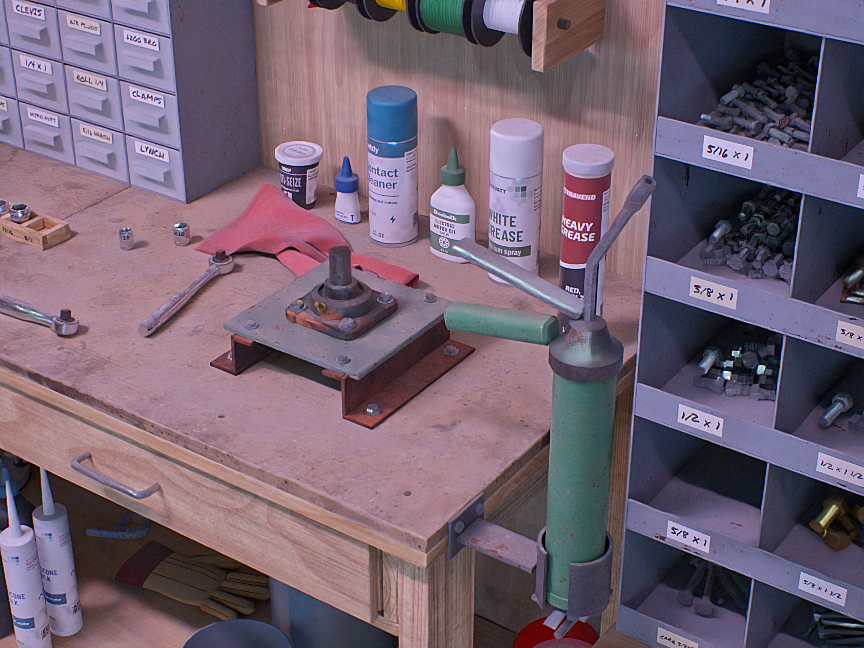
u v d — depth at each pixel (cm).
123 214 212.6
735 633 180.6
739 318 153.4
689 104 154.6
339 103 213.2
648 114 185.5
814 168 141.9
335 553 162.0
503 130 186.5
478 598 239.0
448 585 162.5
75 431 180.5
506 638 235.7
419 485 158.6
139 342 183.2
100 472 181.1
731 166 146.8
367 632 223.9
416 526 152.8
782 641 179.4
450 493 157.4
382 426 167.9
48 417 182.6
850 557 168.8
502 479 161.2
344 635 222.2
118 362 179.4
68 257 201.8
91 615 240.4
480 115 200.1
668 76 148.7
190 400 172.4
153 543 252.4
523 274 138.7
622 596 179.2
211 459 165.6
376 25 203.8
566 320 180.0
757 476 181.7
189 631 237.2
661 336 166.1
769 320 151.5
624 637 180.5
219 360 178.8
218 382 175.6
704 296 154.7
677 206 159.5
